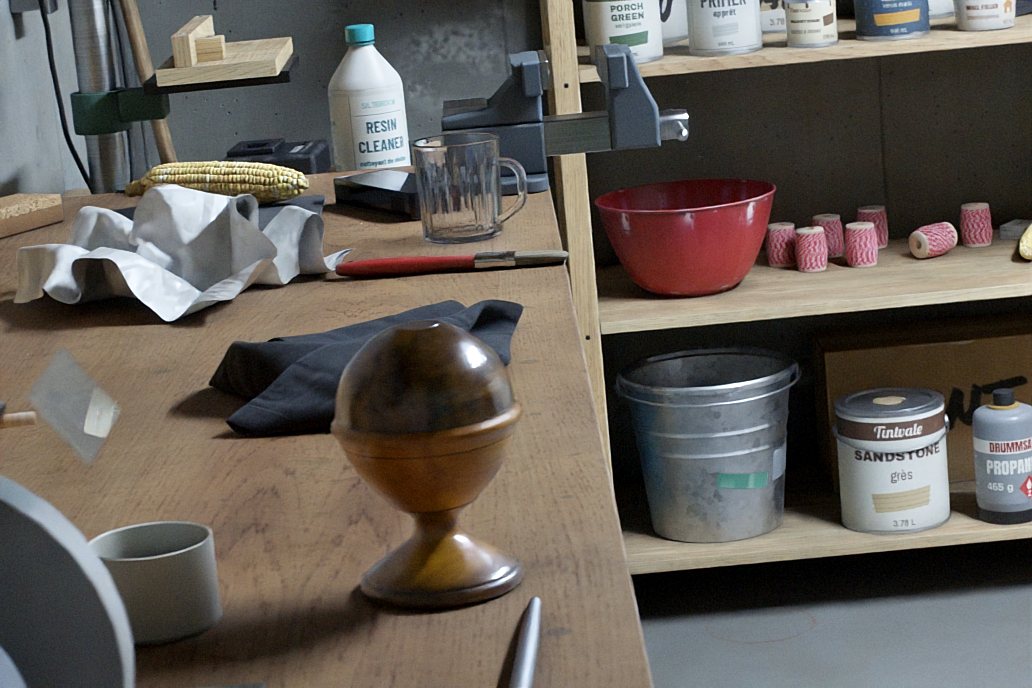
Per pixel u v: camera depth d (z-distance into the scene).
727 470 3.874
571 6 3.664
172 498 1.505
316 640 1.227
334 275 2.164
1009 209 4.209
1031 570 4.018
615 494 4.229
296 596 1.298
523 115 2.511
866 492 3.874
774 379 3.858
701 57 3.710
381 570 1.281
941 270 3.919
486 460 1.249
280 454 1.584
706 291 3.882
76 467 1.598
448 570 1.264
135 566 1.231
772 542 3.891
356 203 2.491
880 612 3.888
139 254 2.097
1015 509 3.861
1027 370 4.075
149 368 1.866
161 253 2.102
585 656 1.170
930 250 3.999
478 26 4.127
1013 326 4.129
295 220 2.151
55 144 3.484
